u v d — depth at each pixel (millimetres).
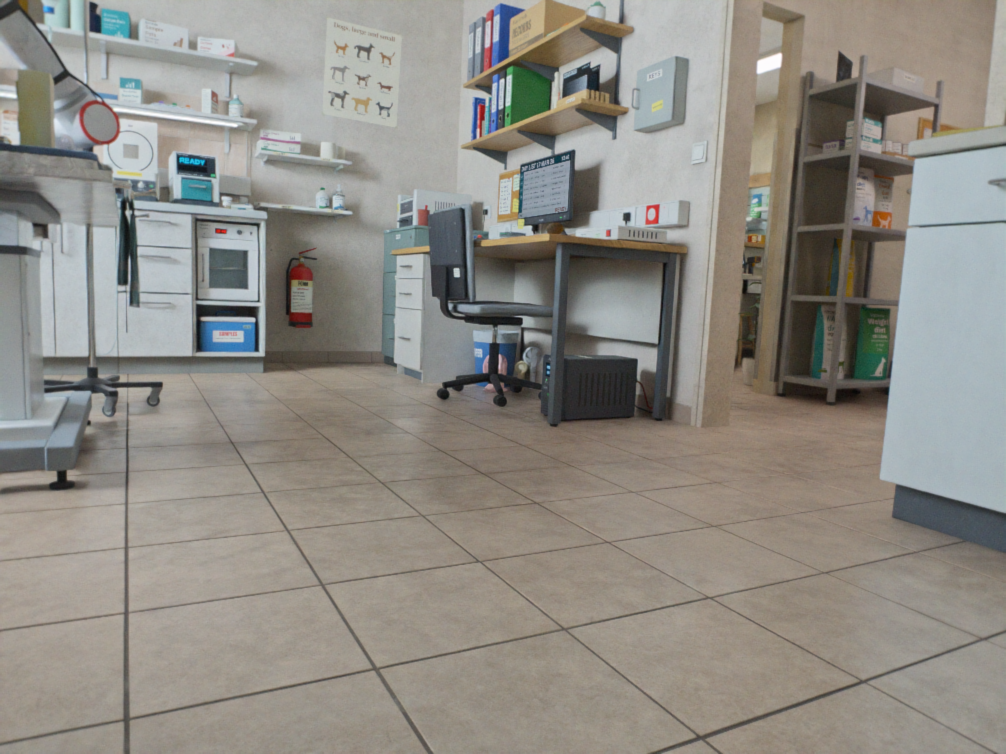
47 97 1621
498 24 3884
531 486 1910
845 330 4009
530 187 3734
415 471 2012
